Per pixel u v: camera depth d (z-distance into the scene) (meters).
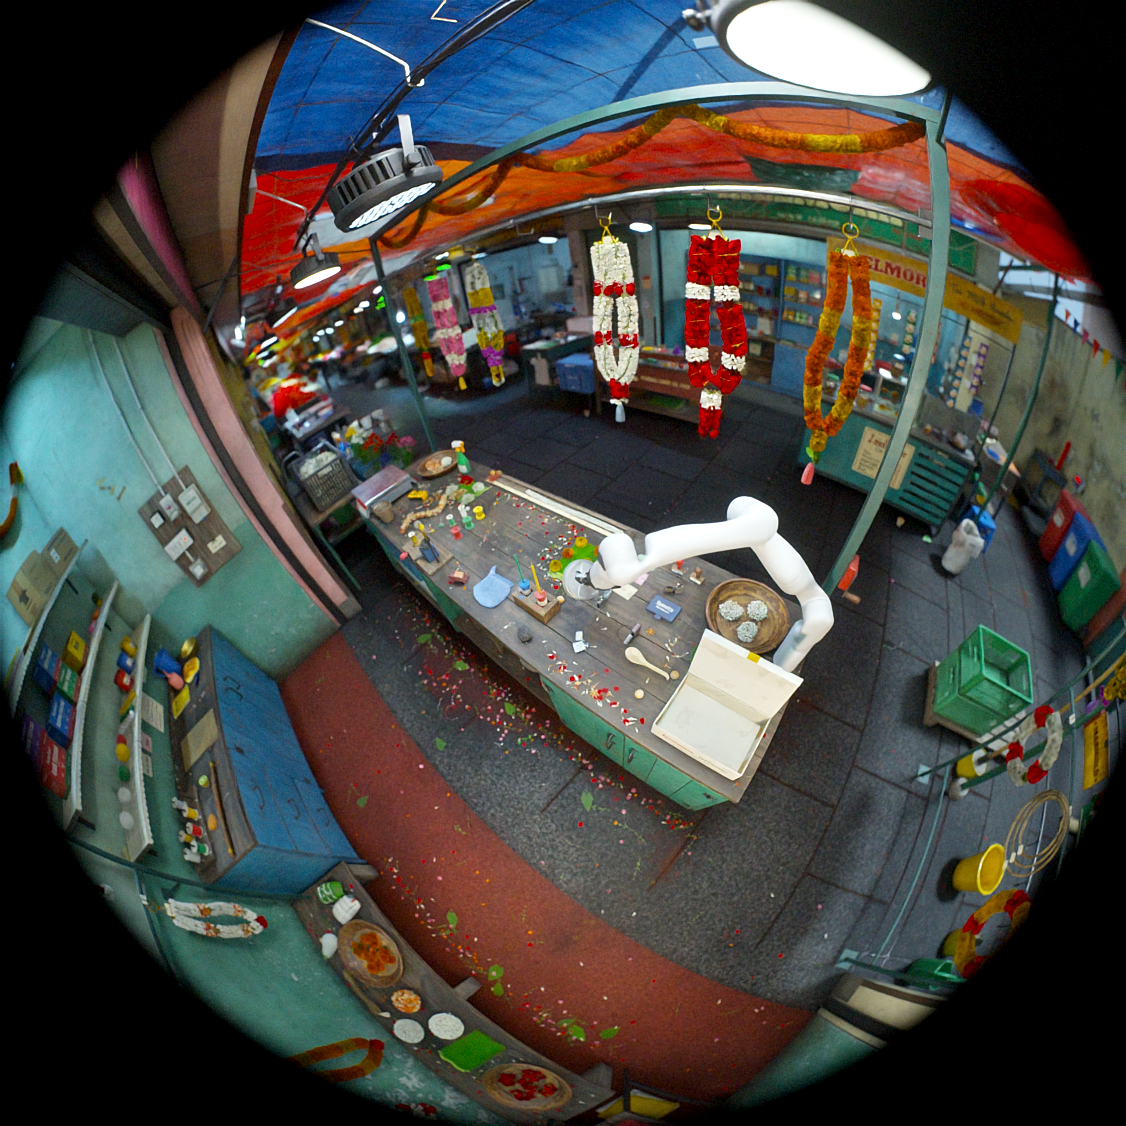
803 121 0.524
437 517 1.862
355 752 1.583
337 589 2.159
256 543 1.571
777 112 0.534
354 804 1.352
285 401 4.256
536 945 0.859
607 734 1.138
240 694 1.226
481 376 5.292
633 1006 0.576
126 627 0.843
